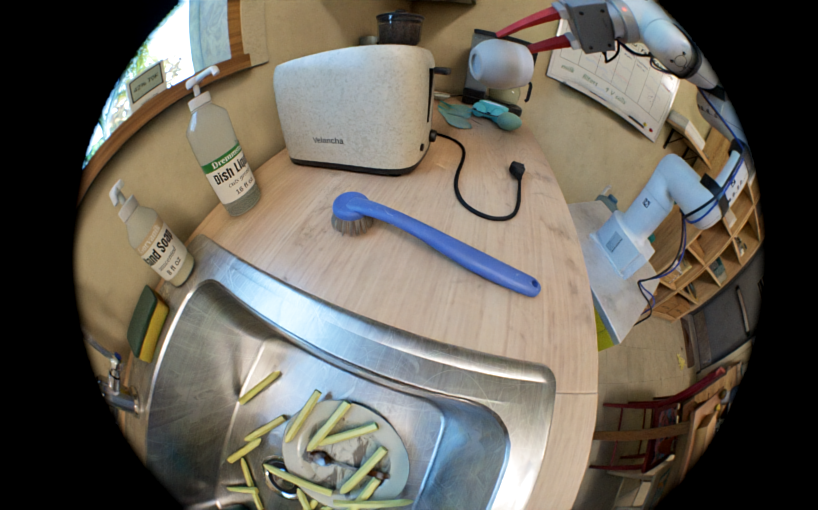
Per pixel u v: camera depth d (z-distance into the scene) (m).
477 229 0.241
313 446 0.187
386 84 0.183
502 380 0.139
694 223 0.115
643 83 0.331
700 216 0.097
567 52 0.465
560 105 0.708
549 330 0.168
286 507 0.104
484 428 0.143
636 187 0.788
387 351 0.150
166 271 0.120
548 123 0.813
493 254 0.220
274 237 0.211
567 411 0.118
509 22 0.466
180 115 0.110
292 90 0.194
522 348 0.158
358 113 0.215
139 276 0.104
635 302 0.264
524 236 0.242
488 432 0.136
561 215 0.281
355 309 0.171
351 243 0.214
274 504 0.099
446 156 0.353
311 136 0.254
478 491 0.093
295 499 0.123
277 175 0.295
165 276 0.120
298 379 0.269
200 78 0.075
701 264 0.483
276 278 0.177
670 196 0.175
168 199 0.148
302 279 0.183
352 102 0.204
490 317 0.175
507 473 0.088
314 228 0.224
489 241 0.231
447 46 0.663
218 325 0.194
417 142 0.268
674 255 0.610
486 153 0.383
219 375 0.184
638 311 0.251
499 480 0.086
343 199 0.204
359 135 0.241
